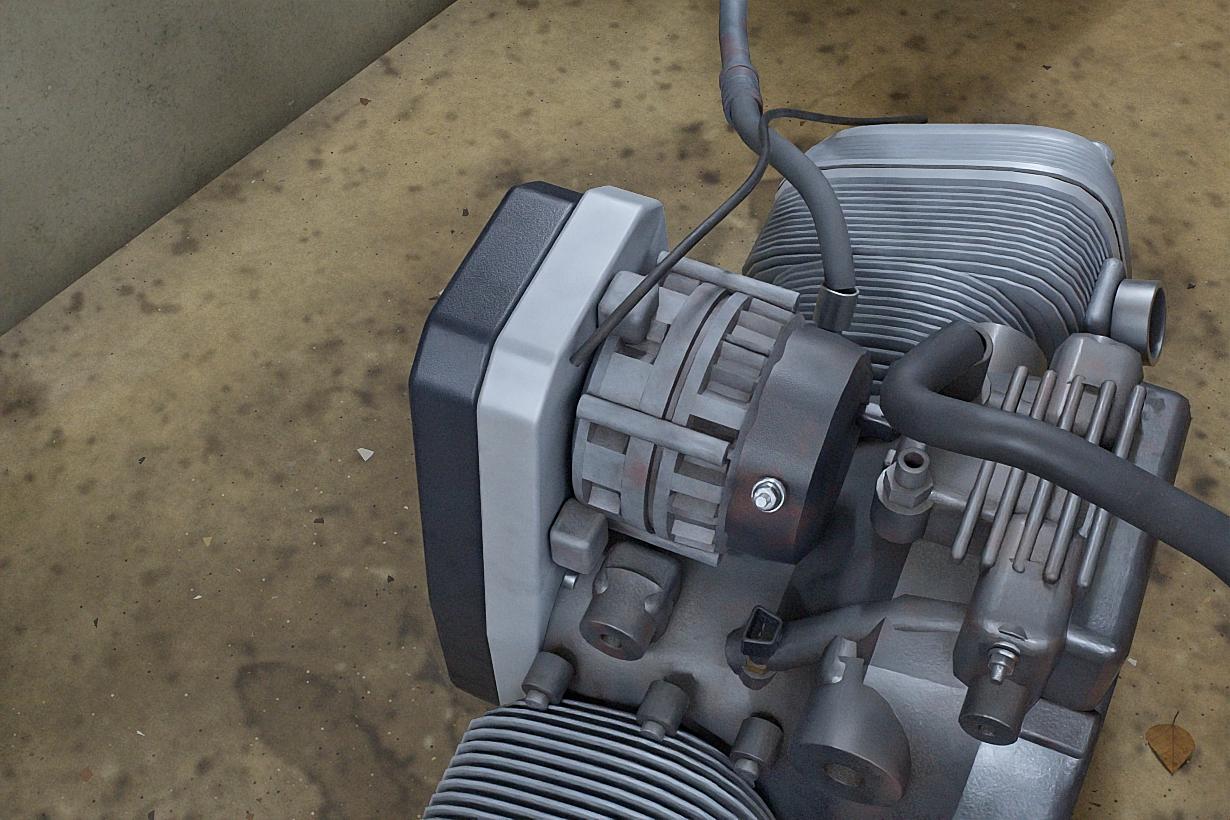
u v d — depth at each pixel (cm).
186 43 126.0
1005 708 62.8
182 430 121.5
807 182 81.1
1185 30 145.2
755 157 137.2
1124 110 139.2
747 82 91.4
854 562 72.9
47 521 116.9
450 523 75.0
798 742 67.4
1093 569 61.8
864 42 145.6
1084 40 144.8
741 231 132.0
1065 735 66.2
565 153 138.1
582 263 68.9
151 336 127.2
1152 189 133.5
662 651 76.0
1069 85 141.4
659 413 67.5
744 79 91.8
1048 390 68.1
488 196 135.3
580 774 73.3
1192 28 145.4
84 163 124.4
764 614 71.0
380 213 134.5
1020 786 67.0
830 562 74.7
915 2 148.7
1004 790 67.2
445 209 134.6
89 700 108.1
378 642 110.1
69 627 111.5
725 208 69.8
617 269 69.8
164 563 114.4
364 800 103.2
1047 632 61.3
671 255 66.8
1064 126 138.3
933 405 60.6
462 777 76.8
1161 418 67.9
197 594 112.8
